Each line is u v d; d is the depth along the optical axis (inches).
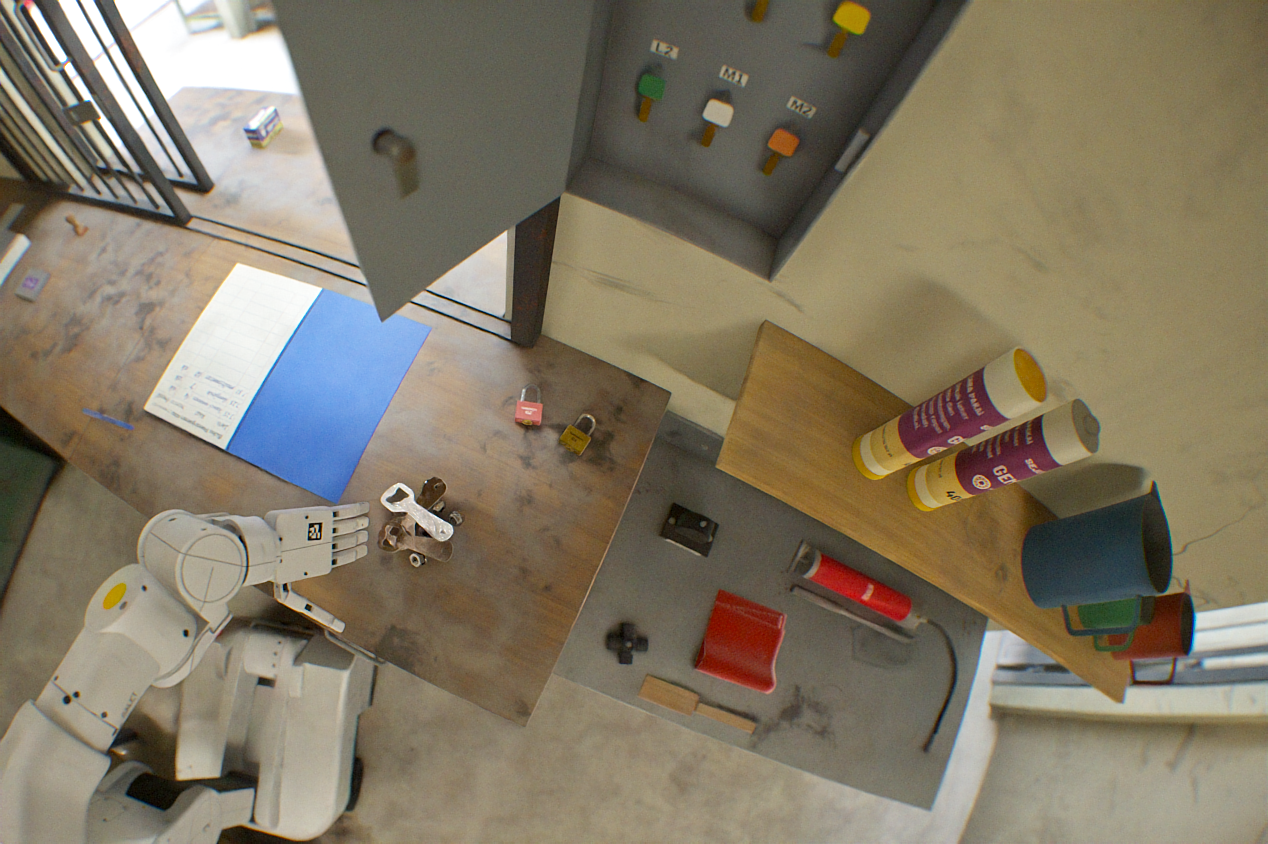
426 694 63.08
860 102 10.34
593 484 30.11
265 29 97.61
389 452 30.03
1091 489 17.01
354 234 11.41
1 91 20.21
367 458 29.89
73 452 29.17
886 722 33.32
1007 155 8.74
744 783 61.61
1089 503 17.81
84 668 12.21
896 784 32.11
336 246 33.41
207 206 34.32
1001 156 8.92
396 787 60.04
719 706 33.42
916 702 33.72
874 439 18.84
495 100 10.78
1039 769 50.29
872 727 33.22
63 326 31.46
